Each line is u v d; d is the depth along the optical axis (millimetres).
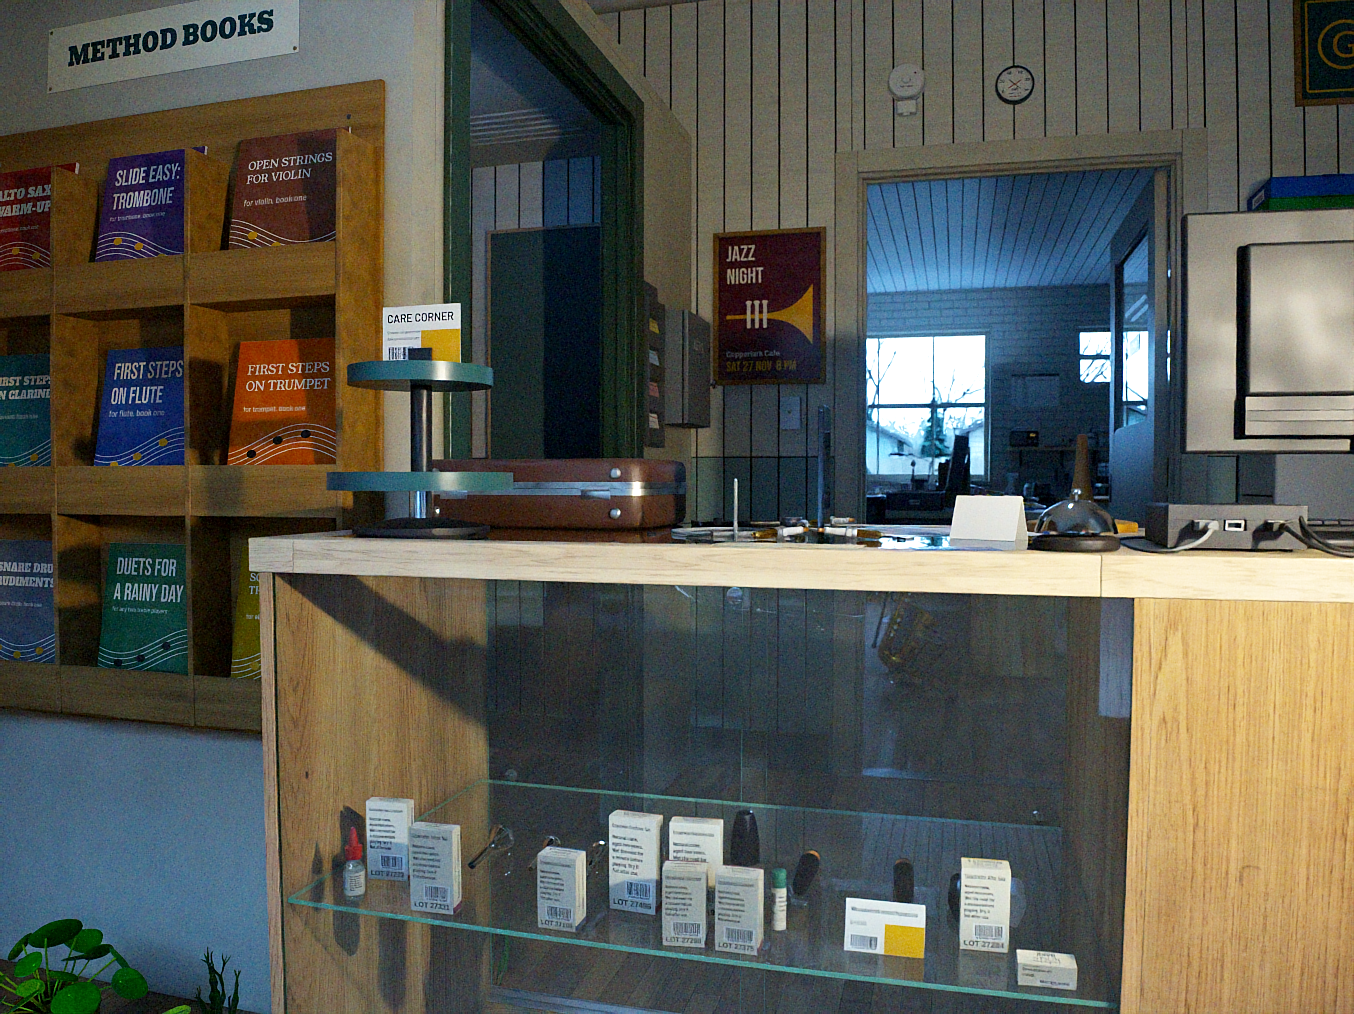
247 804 1848
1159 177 3230
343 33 1747
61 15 1917
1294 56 3006
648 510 1413
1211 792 912
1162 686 921
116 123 1871
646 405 2982
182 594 1826
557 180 3668
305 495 1663
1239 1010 910
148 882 1918
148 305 1738
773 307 3465
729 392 3522
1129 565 926
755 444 3503
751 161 3478
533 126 3309
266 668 1179
